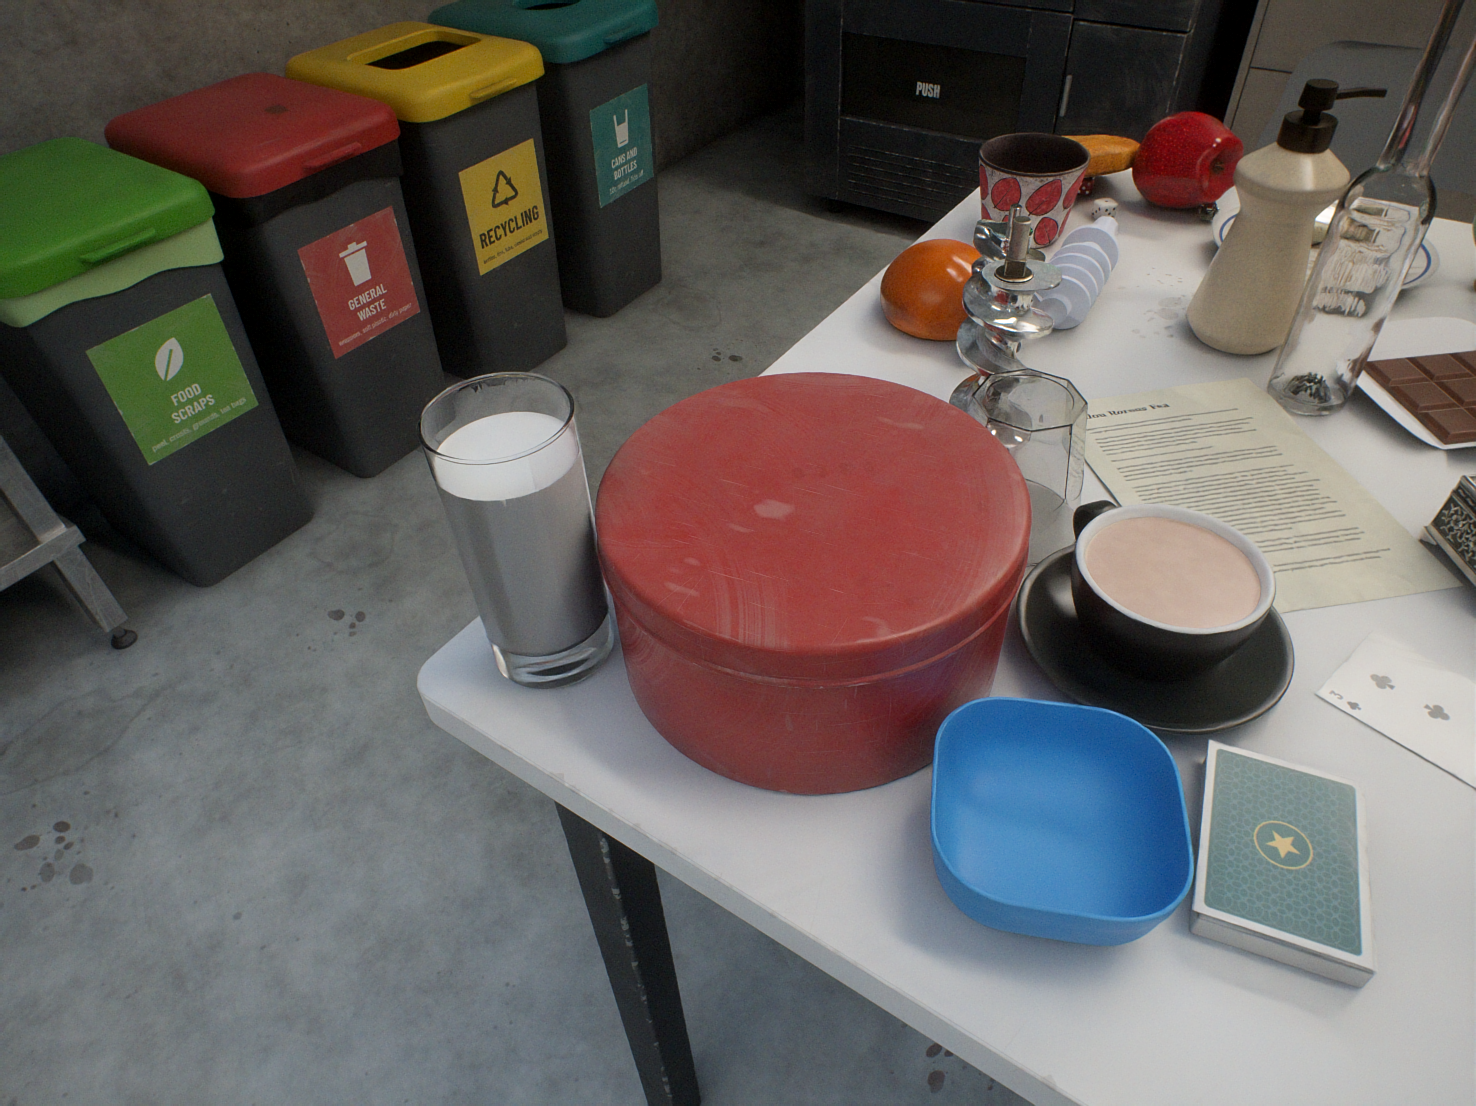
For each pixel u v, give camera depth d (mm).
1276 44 1976
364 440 1789
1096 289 716
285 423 1893
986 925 382
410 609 1584
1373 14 1861
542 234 1959
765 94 3161
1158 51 1908
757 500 440
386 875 1238
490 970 1142
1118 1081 354
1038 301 709
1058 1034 367
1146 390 672
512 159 1817
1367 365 672
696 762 460
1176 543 477
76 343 1310
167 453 1479
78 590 1448
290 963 1159
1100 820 425
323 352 1643
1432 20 1818
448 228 1782
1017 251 536
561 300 2091
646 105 2071
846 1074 1043
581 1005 1108
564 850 1253
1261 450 617
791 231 2538
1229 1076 354
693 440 475
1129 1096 351
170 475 1498
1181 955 387
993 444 464
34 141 1556
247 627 1570
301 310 1581
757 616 388
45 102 1549
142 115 1546
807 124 2443
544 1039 1083
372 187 1591
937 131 2281
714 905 1189
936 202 2367
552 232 1984
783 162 2877
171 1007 1126
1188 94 2057
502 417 457
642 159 2128
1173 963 385
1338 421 637
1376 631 504
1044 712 427
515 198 1861
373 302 1683
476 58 1695
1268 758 433
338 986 1136
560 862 1240
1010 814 430
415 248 1881
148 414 1430
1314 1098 348
